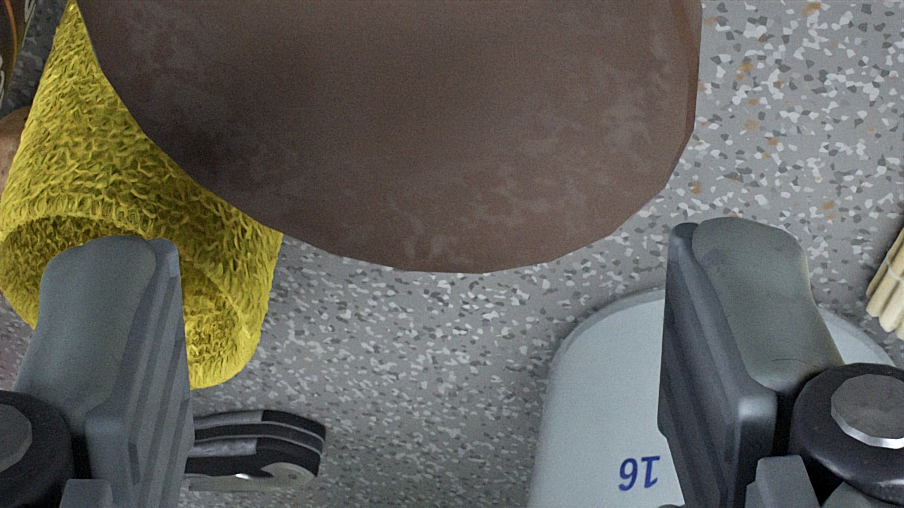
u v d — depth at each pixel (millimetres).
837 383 117
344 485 569
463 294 448
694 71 222
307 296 467
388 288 454
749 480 120
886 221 380
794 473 109
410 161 255
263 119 254
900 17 323
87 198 298
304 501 588
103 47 244
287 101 249
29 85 410
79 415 117
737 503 121
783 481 109
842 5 324
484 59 231
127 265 133
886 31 327
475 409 502
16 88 412
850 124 354
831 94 348
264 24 234
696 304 132
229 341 338
